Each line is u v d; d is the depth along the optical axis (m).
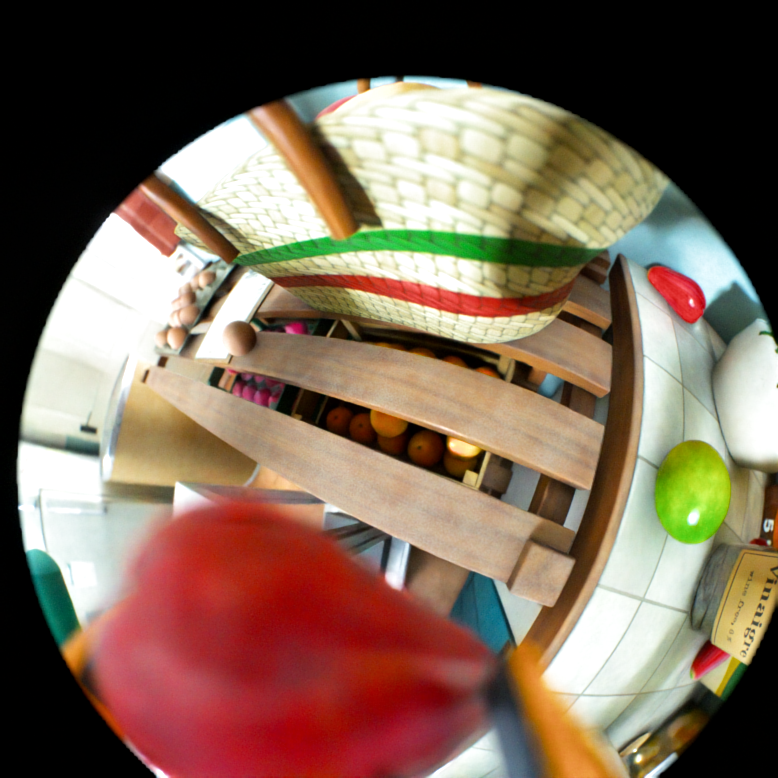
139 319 0.550
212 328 0.276
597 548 0.134
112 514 0.518
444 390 0.184
